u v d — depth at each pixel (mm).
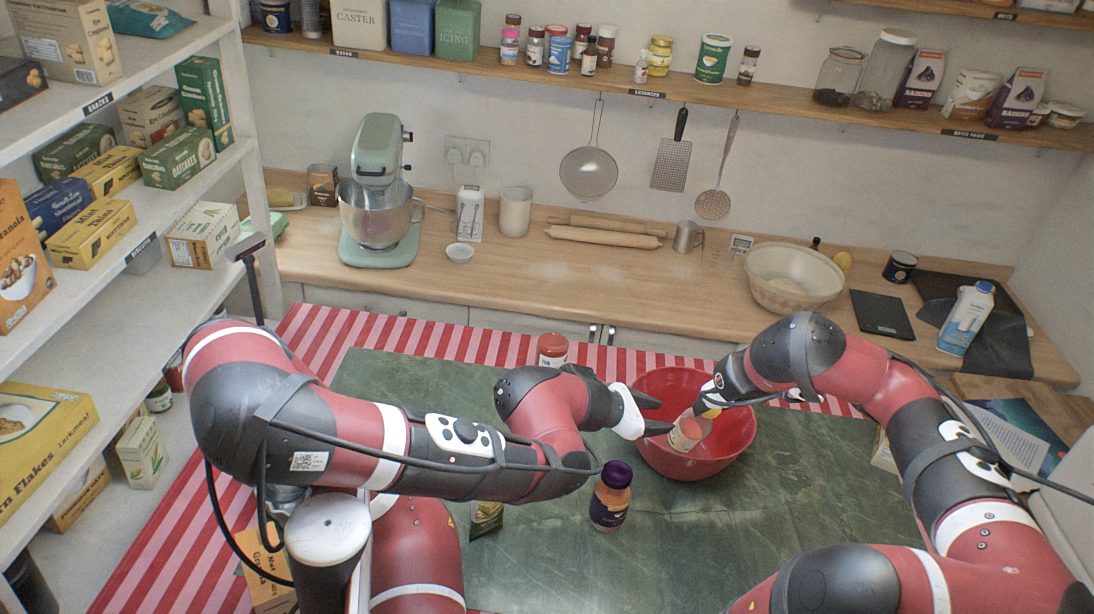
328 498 708
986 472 697
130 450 1481
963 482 688
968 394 1869
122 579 1250
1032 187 2179
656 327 2009
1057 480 1502
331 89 2200
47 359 1436
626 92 1917
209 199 2133
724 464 1457
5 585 1103
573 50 2021
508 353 1843
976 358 1994
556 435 903
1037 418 1819
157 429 1560
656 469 1525
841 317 2108
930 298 2240
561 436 902
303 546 663
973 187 2196
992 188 2193
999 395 1879
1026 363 2012
